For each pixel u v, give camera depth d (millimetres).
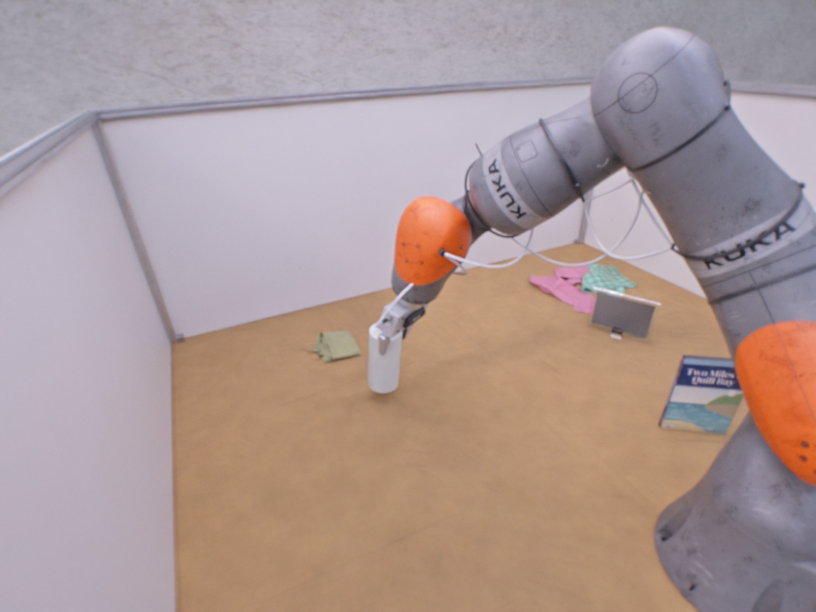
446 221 710
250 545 753
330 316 1405
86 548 441
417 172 1409
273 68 1163
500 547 739
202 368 1188
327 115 1213
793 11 1943
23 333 432
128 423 694
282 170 1228
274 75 1172
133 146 1051
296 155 1226
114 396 662
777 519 553
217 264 1266
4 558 311
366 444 943
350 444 945
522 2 1379
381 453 921
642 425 966
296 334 1320
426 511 802
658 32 444
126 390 731
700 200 468
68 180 711
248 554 739
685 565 659
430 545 745
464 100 1367
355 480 864
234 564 724
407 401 1056
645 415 992
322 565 720
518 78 1493
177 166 1111
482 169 632
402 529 772
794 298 452
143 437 756
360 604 667
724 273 494
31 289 476
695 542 649
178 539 764
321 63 1209
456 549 738
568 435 948
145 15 999
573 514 787
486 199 631
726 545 605
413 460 903
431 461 900
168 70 1065
